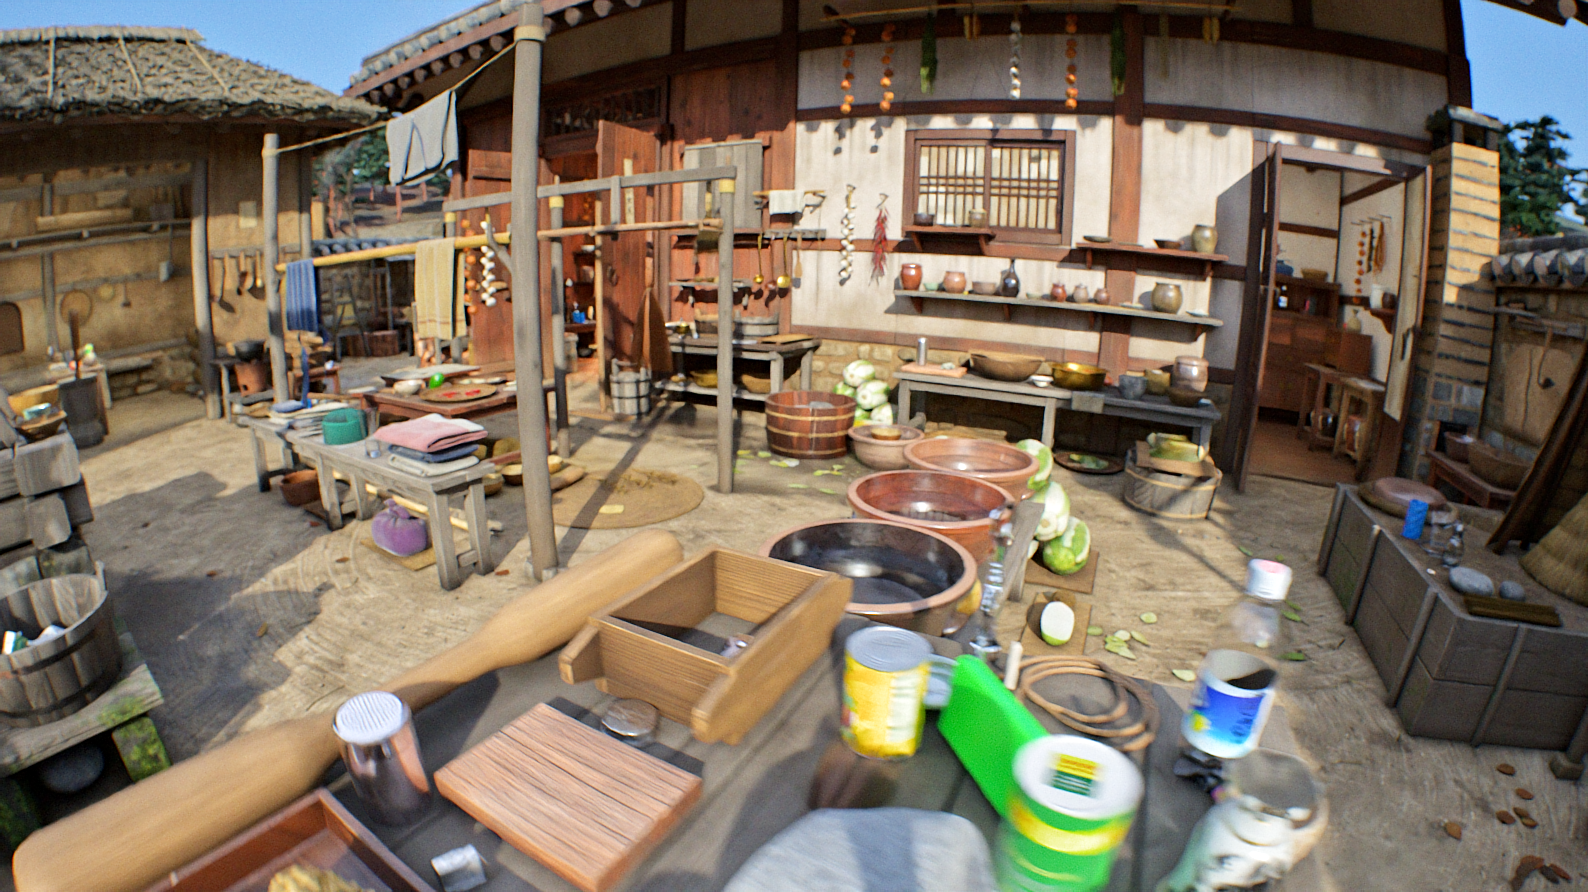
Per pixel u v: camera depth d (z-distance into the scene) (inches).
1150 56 131.80
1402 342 114.30
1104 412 138.97
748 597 32.55
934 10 152.42
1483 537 66.33
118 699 36.11
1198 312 136.14
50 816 29.63
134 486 109.02
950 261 167.25
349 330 322.27
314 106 163.12
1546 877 27.95
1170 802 20.15
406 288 351.64
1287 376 203.70
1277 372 205.34
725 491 123.86
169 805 12.83
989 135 154.81
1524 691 43.49
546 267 233.49
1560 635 40.73
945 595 43.78
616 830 18.13
